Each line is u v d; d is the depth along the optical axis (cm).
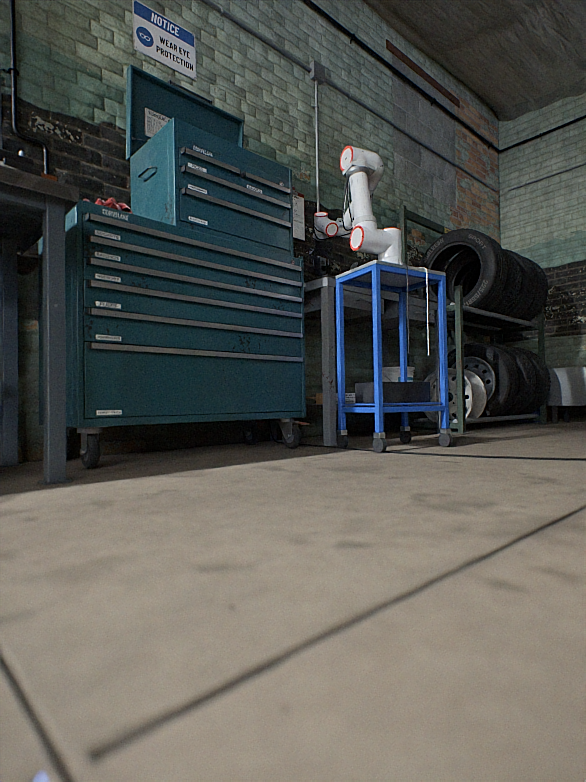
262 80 292.4
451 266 404.3
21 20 203.4
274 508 102.8
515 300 380.5
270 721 34.5
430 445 239.9
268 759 31.0
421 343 404.3
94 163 221.6
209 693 38.3
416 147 407.6
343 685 38.7
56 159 210.3
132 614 52.3
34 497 120.9
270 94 296.4
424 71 417.7
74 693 38.4
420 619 49.9
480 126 489.3
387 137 379.4
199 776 29.7
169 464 181.3
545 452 201.9
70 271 169.7
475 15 371.3
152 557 71.5
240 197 217.3
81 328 165.9
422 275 225.4
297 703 36.5
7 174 132.8
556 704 36.2
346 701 36.6
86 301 167.5
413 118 405.4
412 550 72.7
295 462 180.5
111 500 114.9
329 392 247.5
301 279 239.1
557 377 427.5
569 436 284.0
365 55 362.8
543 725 33.9
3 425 184.6
